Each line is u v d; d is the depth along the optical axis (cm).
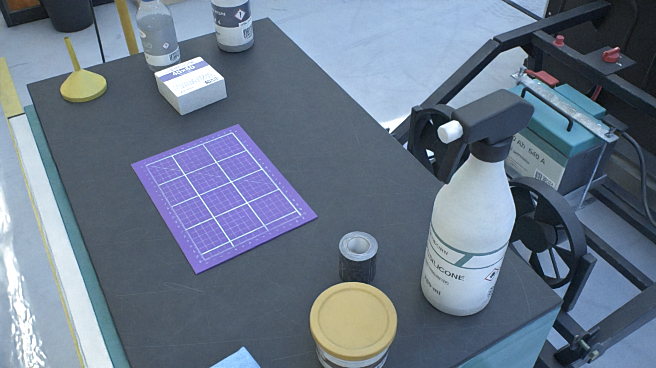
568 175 138.0
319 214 79.5
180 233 76.8
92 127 93.4
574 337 106.3
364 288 63.5
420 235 76.7
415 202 81.0
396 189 82.9
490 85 257.7
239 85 101.5
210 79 96.2
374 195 82.0
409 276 71.9
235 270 72.7
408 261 73.6
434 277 65.4
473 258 60.2
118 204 81.0
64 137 91.6
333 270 72.7
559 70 190.3
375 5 311.4
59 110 96.6
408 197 81.7
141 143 90.4
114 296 70.0
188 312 68.4
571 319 112.1
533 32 154.3
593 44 175.3
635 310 107.6
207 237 76.3
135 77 103.5
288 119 94.6
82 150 89.3
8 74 265.8
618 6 163.5
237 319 67.6
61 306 175.9
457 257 60.8
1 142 231.3
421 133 137.4
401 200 81.3
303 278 71.8
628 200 150.8
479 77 262.2
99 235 77.0
